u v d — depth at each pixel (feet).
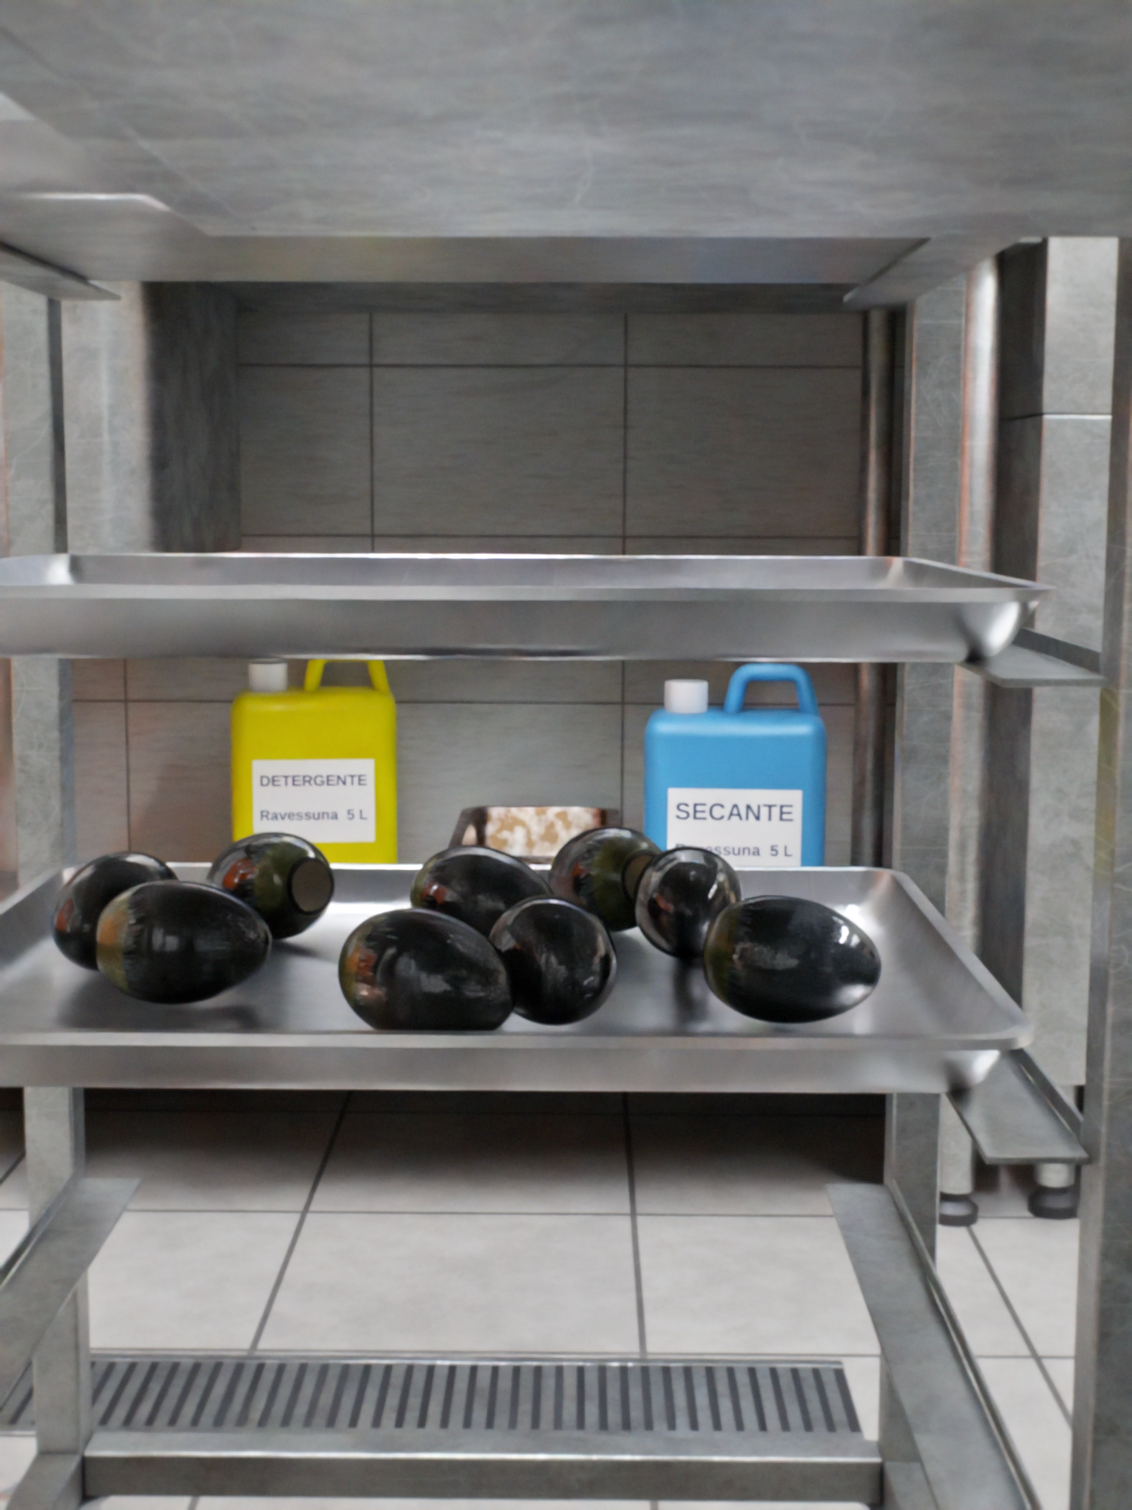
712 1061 2.248
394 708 7.231
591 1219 6.021
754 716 6.537
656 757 6.522
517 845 7.492
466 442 7.879
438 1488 3.480
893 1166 3.397
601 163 1.110
